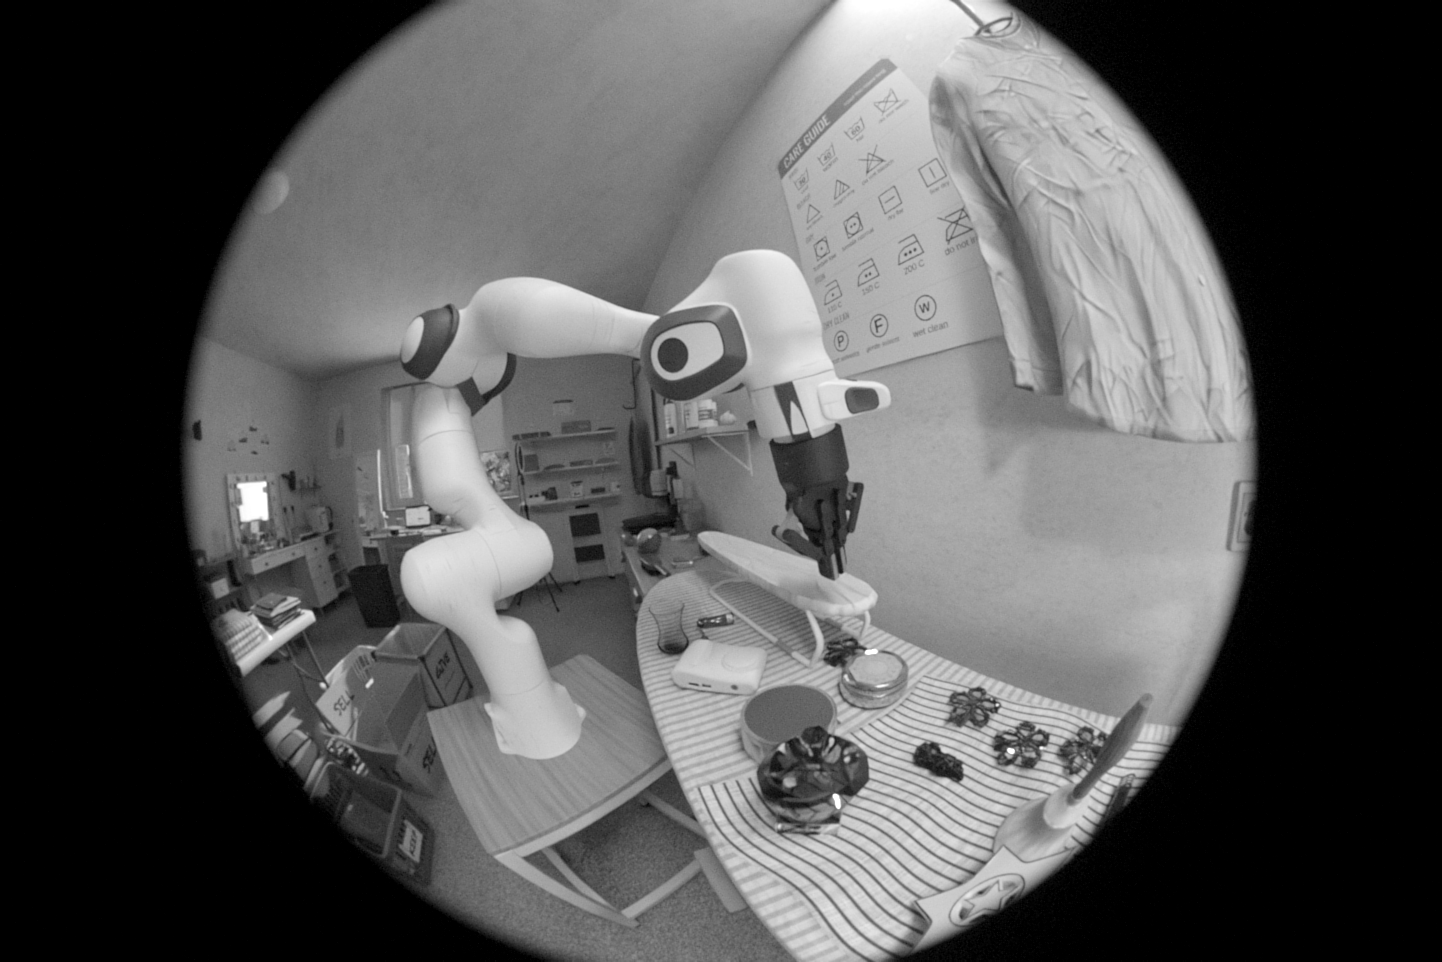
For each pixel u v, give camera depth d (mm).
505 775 259
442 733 296
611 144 887
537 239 1414
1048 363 254
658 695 345
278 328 644
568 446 3006
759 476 1070
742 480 1191
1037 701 165
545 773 288
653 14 287
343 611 1436
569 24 248
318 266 598
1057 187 127
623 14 265
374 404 2137
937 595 475
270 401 903
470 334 352
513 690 333
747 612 564
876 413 596
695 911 212
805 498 311
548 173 954
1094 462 224
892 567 581
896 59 239
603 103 656
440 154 568
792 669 377
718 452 1376
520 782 255
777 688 291
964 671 273
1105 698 122
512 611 2208
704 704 325
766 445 1008
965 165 249
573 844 422
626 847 455
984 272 330
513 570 380
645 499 3164
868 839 105
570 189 1104
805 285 270
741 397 1128
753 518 1140
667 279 1854
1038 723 136
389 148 361
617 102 667
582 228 1433
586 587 2796
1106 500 206
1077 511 248
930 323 446
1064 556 262
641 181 1163
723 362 272
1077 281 154
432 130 427
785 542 321
